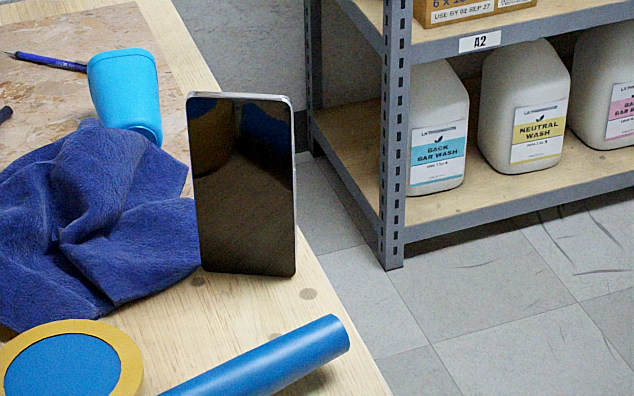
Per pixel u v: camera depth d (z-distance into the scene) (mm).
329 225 2391
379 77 2571
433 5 1999
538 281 2243
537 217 2400
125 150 951
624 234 2351
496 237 2351
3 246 899
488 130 2343
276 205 867
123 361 764
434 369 2063
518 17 2051
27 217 908
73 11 1261
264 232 883
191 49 1192
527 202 2302
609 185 2357
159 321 873
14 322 855
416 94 2174
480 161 2389
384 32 1983
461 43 2019
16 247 906
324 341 794
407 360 2082
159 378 826
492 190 2311
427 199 2291
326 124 2508
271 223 877
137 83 1033
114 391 743
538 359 2078
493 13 2056
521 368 2061
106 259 894
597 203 2433
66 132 1073
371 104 2567
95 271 886
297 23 2418
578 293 2214
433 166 2258
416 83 2175
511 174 2352
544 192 2307
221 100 817
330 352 797
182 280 909
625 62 2288
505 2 2051
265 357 776
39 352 773
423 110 2177
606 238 2342
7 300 857
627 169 2358
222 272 912
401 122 2070
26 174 926
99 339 782
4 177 952
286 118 820
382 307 2193
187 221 940
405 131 2085
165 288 902
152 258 916
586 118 2393
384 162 2132
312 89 2521
